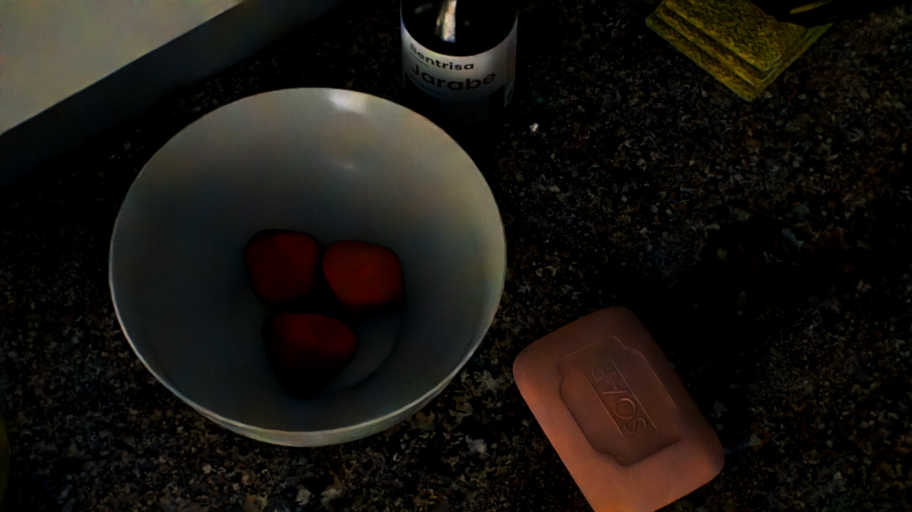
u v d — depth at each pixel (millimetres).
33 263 1050
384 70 1101
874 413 1014
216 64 1107
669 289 1044
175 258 1025
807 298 1042
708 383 1021
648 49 1108
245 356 1021
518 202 1066
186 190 1026
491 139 1083
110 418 1012
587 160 1077
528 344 1030
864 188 1070
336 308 1019
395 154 1033
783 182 1071
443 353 1005
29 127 1053
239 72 1101
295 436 941
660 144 1081
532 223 1060
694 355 1027
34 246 1054
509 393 1018
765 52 1084
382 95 1095
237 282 1038
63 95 435
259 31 1107
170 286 1020
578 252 1053
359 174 1045
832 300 1041
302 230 1048
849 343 1030
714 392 1018
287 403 1005
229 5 445
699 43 1097
